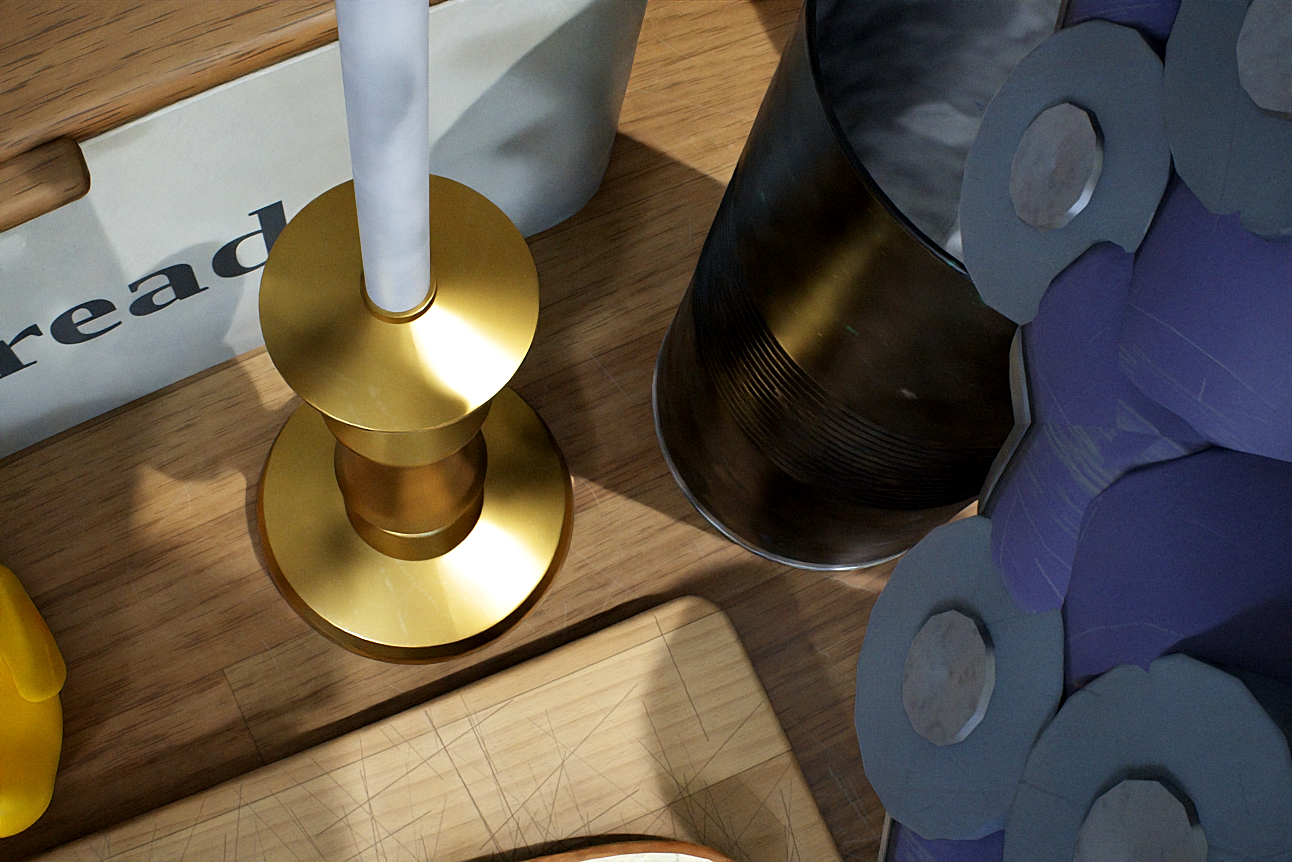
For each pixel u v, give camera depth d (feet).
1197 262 0.238
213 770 1.267
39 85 0.870
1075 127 0.275
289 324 0.850
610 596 1.361
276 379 1.377
